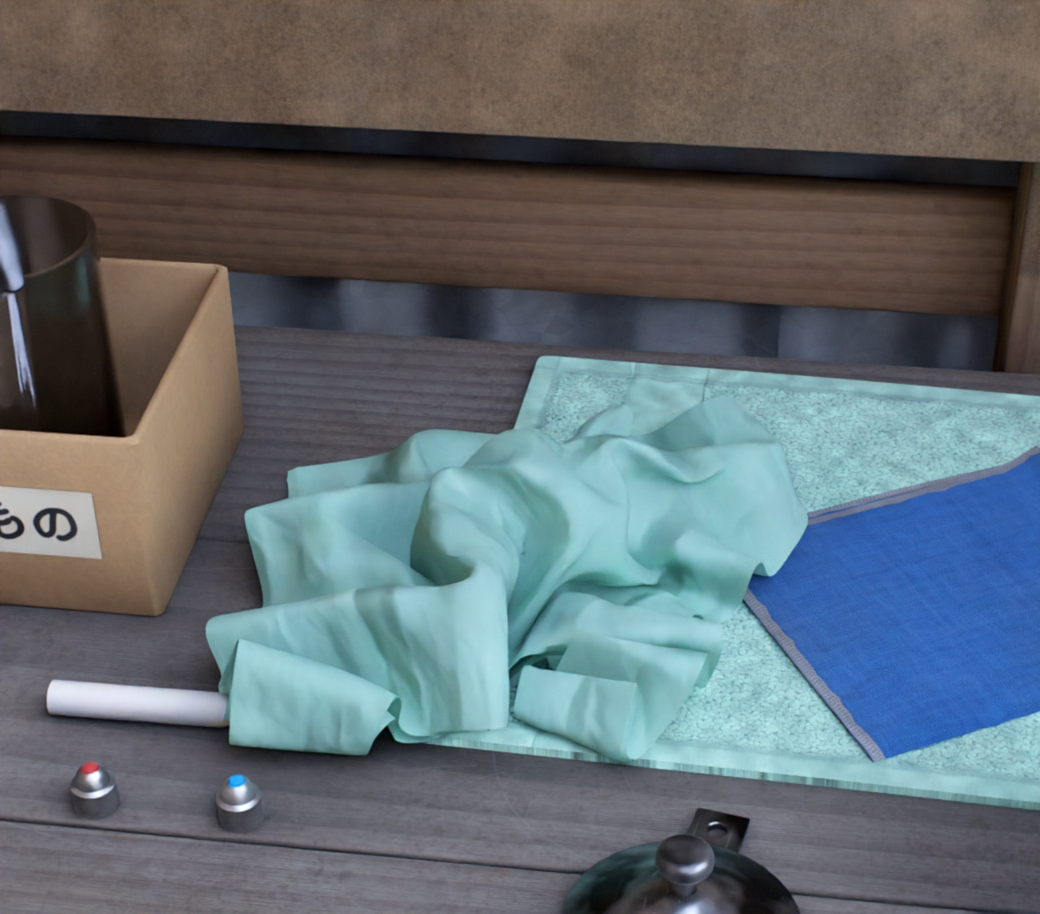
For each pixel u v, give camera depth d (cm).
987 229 96.5
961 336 102.3
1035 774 72.5
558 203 98.8
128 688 75.5
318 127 101.0
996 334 102.4
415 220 100.4
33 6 90.2
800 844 70.5
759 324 104.8
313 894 69.0
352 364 95.0
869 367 94.1
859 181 97.6
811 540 82.6
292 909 68.5
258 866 70.1
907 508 84.2
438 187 99.2
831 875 69.4
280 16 88.8
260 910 68.5
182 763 74.1
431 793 72.7
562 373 93.4
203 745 74.9
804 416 90.4
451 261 101.5
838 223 97.4
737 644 78.3
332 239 101.7
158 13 89.5
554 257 100.5
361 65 89.6
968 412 90.4
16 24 90.8
